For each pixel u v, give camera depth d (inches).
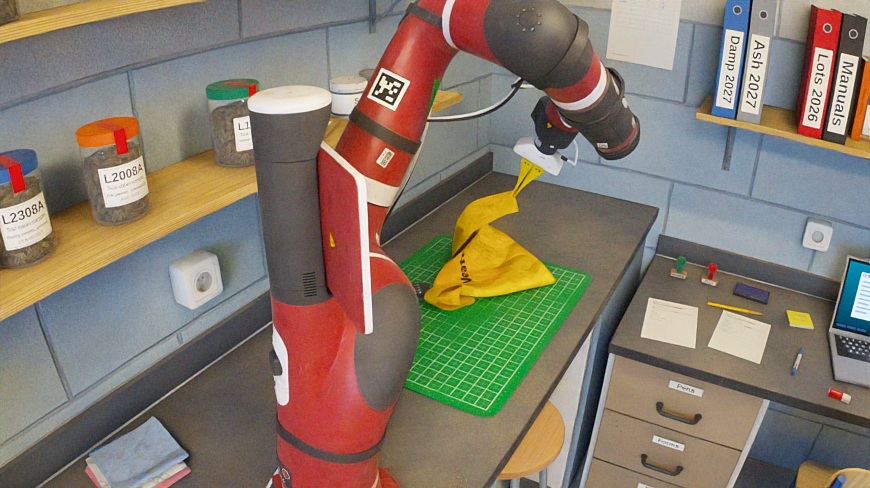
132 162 29.92
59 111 30.99
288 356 26.29
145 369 41.08
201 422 40.46
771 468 79.11
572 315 53.26
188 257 42.17
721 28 62.41
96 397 37.76
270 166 22.40
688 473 62.21
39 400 33.60
